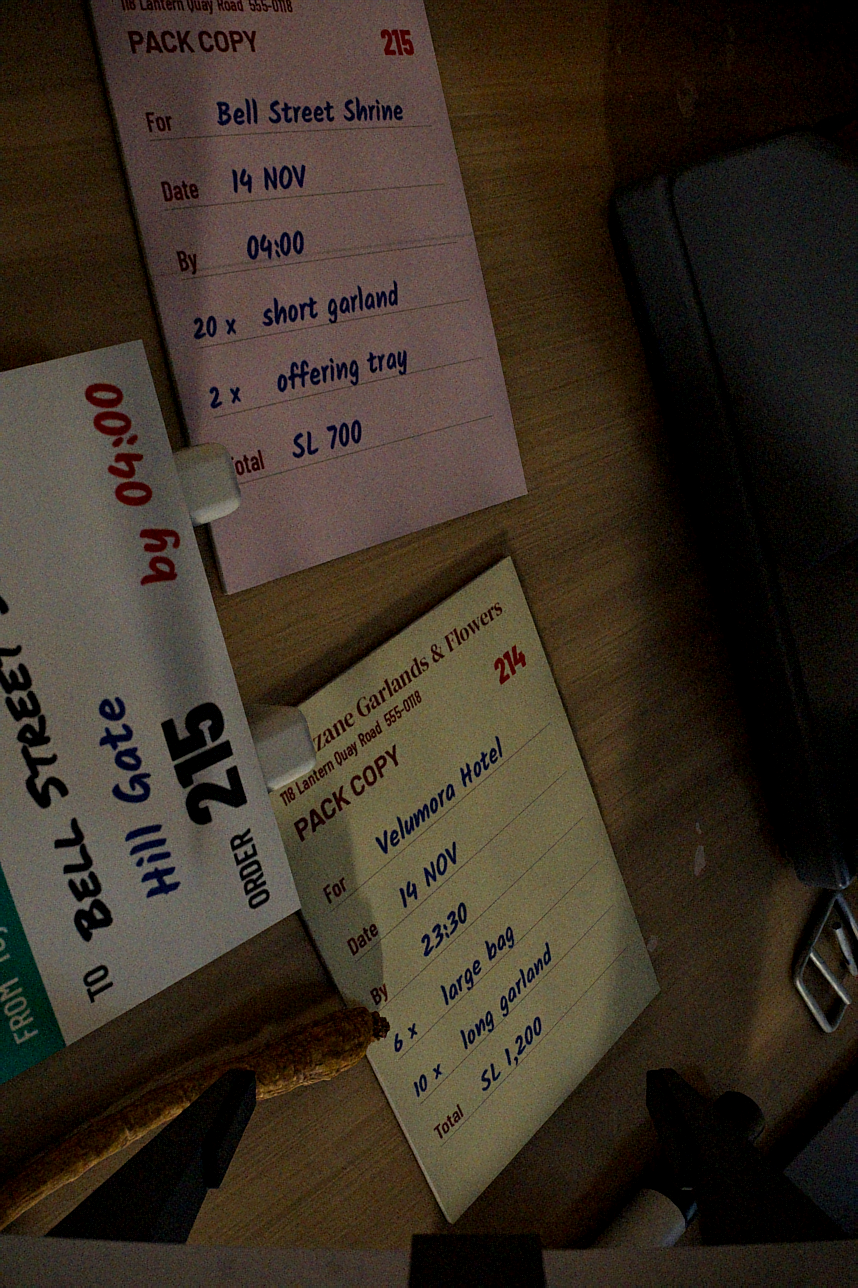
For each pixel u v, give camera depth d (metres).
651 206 0.319
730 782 0.371
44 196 0.224
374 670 0.275
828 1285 0.075
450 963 0.291
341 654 0.272
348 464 0.270
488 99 0.302
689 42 0.360
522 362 0.310
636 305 0.337
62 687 0.182
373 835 0.275
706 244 0.313
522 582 0.310
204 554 0.248
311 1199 0.266
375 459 0.275
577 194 0.324
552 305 0.317
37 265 0.223
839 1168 0.417
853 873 0.379
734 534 0.348
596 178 0.329
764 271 0.305
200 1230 0.247
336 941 0.269
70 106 0.227
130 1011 0.237
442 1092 0.290
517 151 0.309
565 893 0.318
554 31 0.319
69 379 0.182
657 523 0.347
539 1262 0.078
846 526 0.322
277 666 0.261
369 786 0.275
